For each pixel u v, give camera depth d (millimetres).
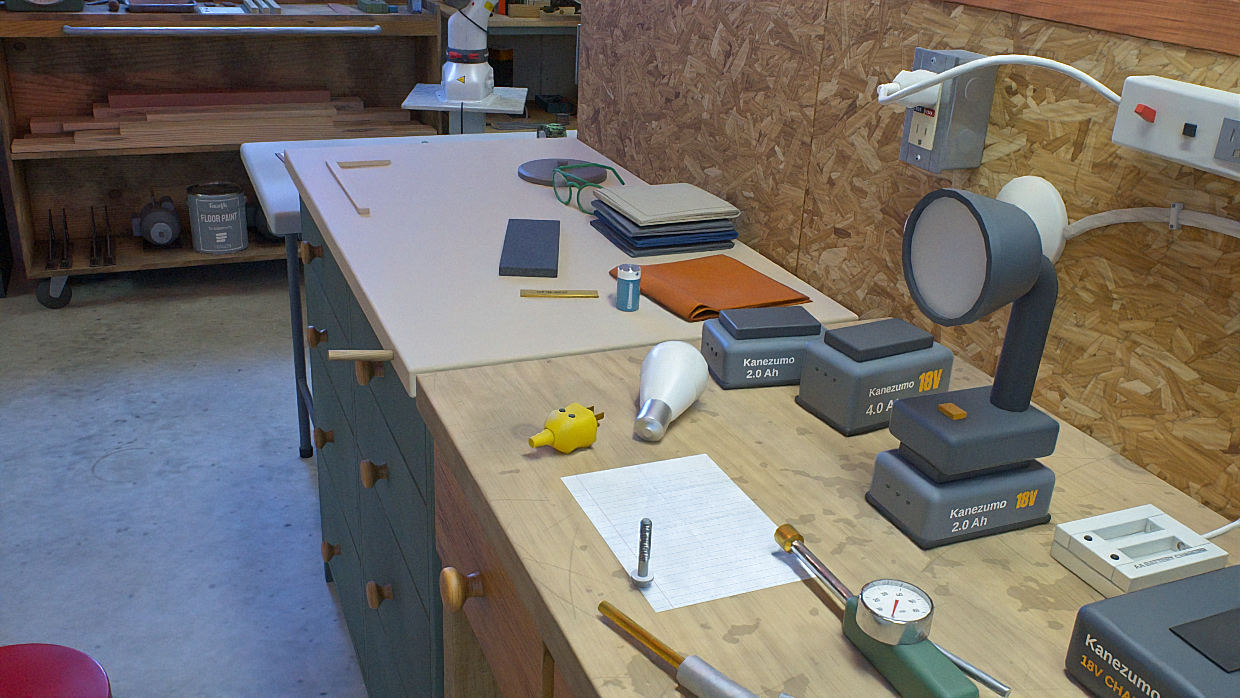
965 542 795
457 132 3234
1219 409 844
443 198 1616
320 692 1884
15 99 3331
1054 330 993
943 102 1015
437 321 1181
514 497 820
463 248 1410
